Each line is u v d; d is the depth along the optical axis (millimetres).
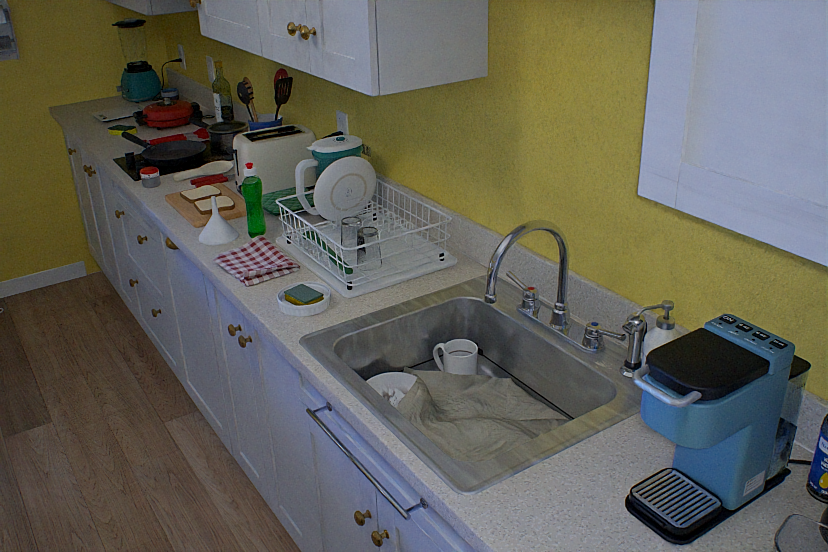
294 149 2551
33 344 3579
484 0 1814
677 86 1052
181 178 2776
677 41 1033
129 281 3224
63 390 3240
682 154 1079
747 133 991
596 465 1371
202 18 2521
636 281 1666
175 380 3287
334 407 1608
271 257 2134
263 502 2620
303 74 2750
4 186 3833
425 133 2198
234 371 2367
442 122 2114
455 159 2110
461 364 1848
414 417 1717
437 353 1932
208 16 2471
